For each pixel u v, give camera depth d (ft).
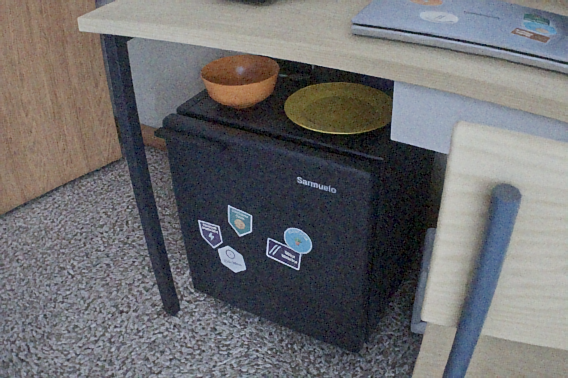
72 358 3.748
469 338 1.212
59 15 4.767
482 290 1.110
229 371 3.716
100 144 5.775
